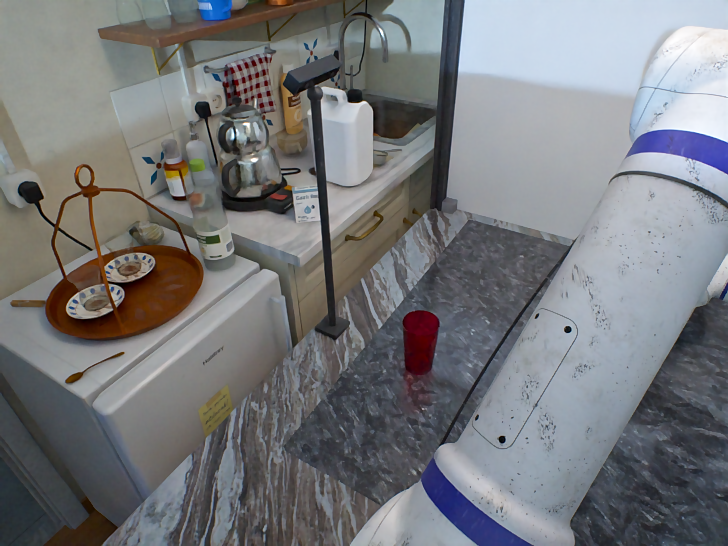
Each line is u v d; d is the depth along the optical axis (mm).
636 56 1123
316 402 978
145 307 1096
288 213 1348
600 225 495
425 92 2129
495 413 486
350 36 2032
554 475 448
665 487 827
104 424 912
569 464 449
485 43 1276
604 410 450
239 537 770
